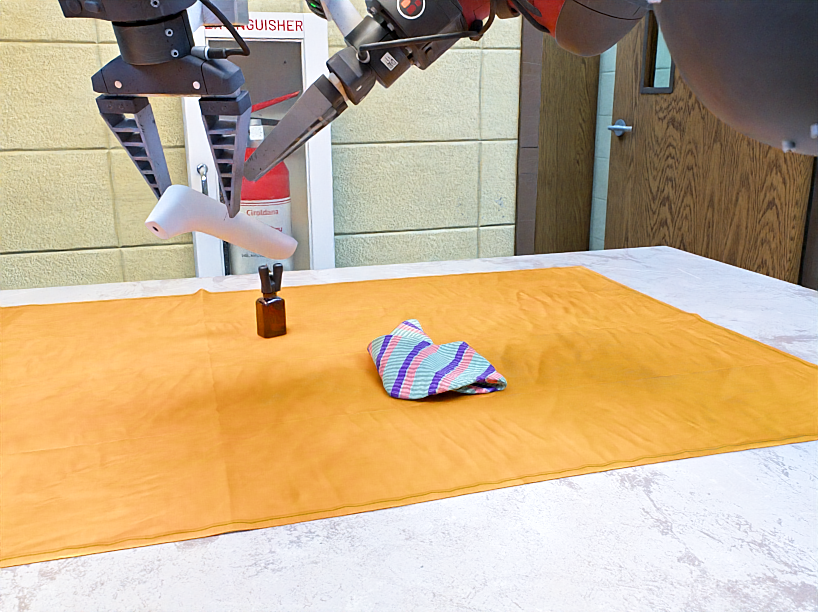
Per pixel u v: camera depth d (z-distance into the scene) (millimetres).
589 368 860
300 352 919
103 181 1585
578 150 3875
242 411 748
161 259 1657
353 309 1099
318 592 477
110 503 581
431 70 1730
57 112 1529
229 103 627
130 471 630
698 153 2714
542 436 689
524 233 1886
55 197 1566
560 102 3782
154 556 515
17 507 577
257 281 1277
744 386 805
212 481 610
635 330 997
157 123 1588
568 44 622
